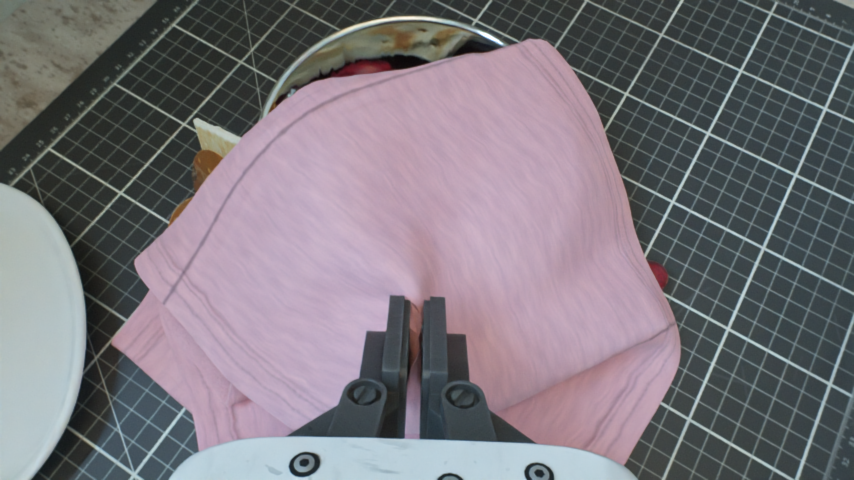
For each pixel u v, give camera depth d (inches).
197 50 13.57
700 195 12.42
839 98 13.39
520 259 9.12
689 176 12.59
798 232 12.15
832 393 10.95
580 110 10.44
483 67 10.01
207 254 9.47
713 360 11.13
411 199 8.81
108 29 13.89
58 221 11.94
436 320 7.23
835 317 11.49
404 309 7.48
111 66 13.36
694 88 13.43
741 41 13.95
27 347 10.67
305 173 8.65
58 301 10.90
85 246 11.75
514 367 8.98
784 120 13.15
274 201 8.81
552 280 9.51
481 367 8.73
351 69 11.76
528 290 9.25
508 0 14.30
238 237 9.18
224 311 9.28
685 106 13.25
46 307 10.91
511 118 9.83
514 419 10.50
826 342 11.31
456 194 9.20
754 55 13.80
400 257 8.04
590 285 9.87
